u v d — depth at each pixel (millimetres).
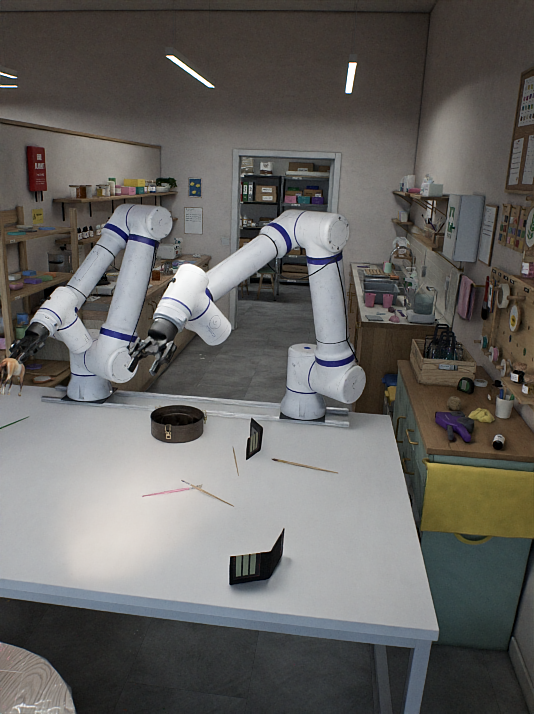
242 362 5935
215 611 1395
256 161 10125
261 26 6134
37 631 2375
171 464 2060
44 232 3361
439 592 2316
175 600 1402
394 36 6005
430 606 1411
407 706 1424
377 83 6158
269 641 2379
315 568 1538
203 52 6281
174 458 2104
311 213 2038
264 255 2025
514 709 2092
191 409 2385
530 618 2180
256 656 2300
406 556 1600
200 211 6789
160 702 2076
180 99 6454
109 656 2268
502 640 2347
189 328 1803
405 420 2788
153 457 2105
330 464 2104
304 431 2370
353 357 2242
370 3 5689
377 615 1376
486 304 2924
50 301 2148
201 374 5534
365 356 4076
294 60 6193
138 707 2052
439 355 2816
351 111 6273
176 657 2279
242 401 2604
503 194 2951
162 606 1411
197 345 6459
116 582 1454
